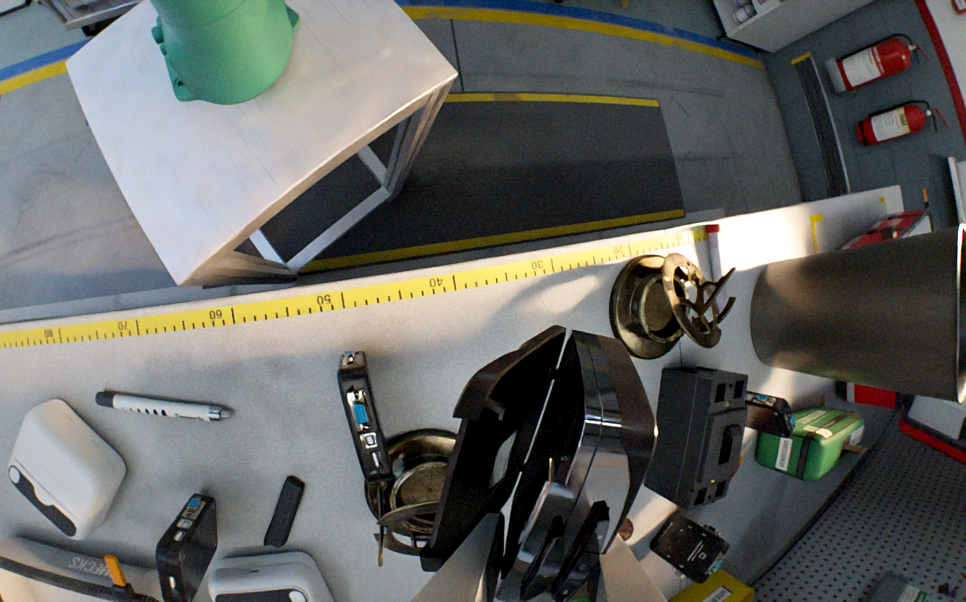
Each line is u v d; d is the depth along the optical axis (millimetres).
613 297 393
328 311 315
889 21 1180
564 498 94
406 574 299
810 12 1446
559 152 1438
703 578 297
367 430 250
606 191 1485
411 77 464
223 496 260
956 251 196
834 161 1721
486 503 168
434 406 332
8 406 188
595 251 399
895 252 275
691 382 365
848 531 458
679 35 1784
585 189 1455
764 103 1985
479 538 108
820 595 354
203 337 277
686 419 358
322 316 313
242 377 284
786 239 524
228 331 285
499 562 109
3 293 732
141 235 963
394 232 1223
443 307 345
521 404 166
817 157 1847
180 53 297
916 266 237
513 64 1431
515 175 1372
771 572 466
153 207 352
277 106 410
